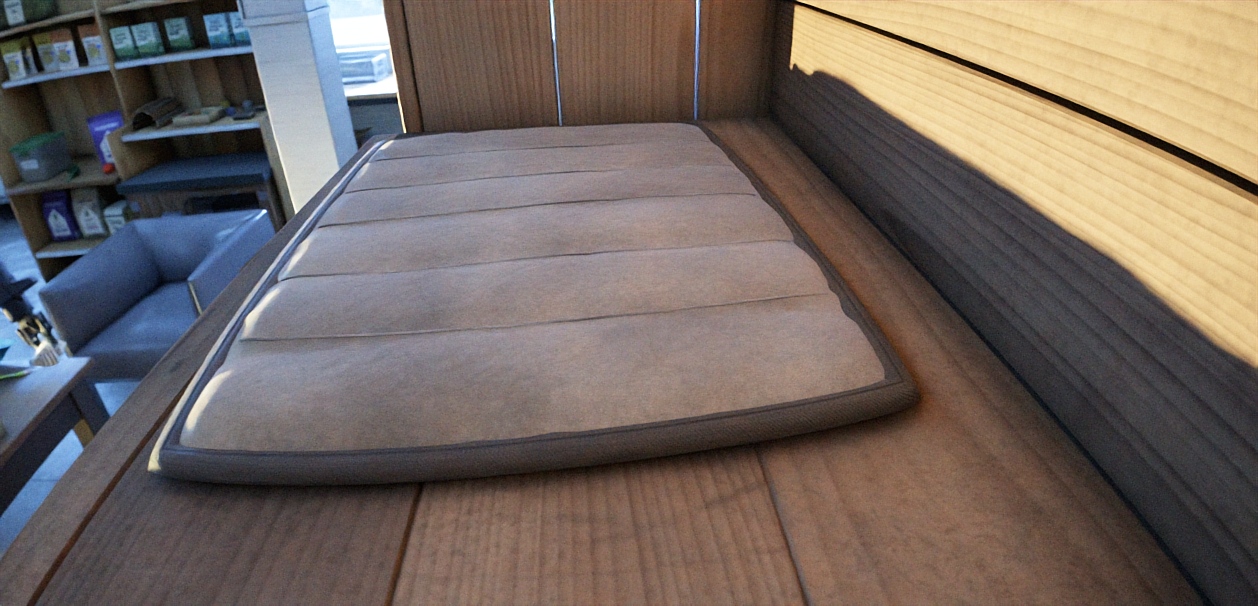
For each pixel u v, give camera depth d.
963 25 0.292
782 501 0.218
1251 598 0.153
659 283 0.311
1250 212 0.155
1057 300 0.242
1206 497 0.173
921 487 0.221
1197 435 0.177
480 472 0.223
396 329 0.288
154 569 0.194
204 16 2.851
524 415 0.236
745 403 0.243
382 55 4.927
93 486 0.225
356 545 0.205
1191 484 0.179
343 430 0.231
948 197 0.320
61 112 3.230
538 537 0.207
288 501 0.221
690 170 0.458
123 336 2.403
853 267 0.364
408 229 0.384
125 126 3.001
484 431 0.233
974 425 0.247
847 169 0.451
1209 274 0.171
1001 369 0.278
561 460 0.225
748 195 0.422
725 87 0.634
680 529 0.209
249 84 3.269
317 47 1.576
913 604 0.182
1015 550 0.196
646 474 0.230
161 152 3.299
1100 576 0.184
